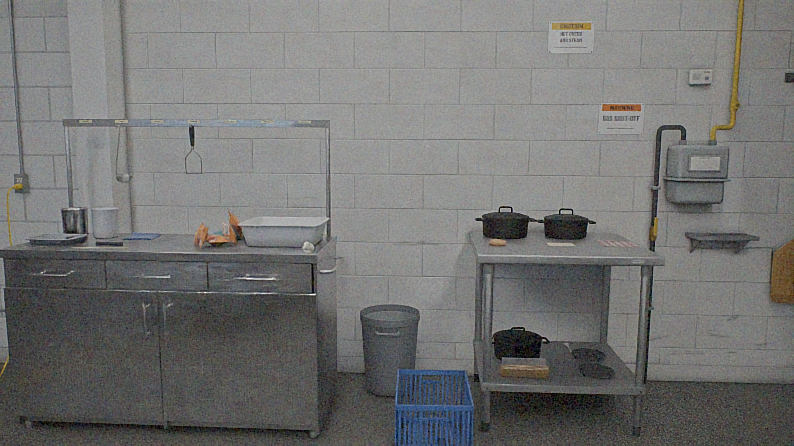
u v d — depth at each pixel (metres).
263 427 2.895
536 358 3.010
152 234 3.192
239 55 3.495
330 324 3.107
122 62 3.528
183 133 3.572
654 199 3.410
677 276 3.519
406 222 3.566
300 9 3.442
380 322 3.256
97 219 3.107
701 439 2.875
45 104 3.590
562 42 3.384
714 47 3.345
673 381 3.588
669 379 3.595
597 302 3.565
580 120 3.436
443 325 3.634
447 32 3.414
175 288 2.769
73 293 2.799
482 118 3.464
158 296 2.778
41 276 2.797
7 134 3.626
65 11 3.518
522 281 3.573
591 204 3.493
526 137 3.465
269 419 2.826
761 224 3.454
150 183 3.622
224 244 2.960
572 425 3.014
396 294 3.626
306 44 3.466
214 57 3.504
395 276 3.612
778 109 3.368
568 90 3.418
